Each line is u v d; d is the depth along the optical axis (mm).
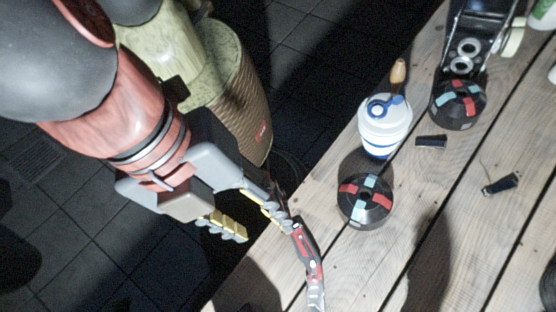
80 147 210
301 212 612
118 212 1645
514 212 553
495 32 587
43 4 151
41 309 1474
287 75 1888
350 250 566
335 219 596
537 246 524
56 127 202
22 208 1745
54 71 157
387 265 546
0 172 1881
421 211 578
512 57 698
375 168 630
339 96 1759
